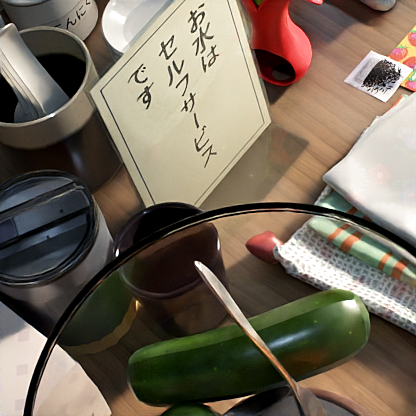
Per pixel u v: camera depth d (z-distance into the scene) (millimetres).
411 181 794
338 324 662
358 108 867
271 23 833
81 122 819
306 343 659
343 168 801
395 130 815
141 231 761
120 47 879
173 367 670
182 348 674
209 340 672
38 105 835
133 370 681
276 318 668
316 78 892
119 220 860
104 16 898
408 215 776
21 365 712
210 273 632
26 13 923
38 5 915
